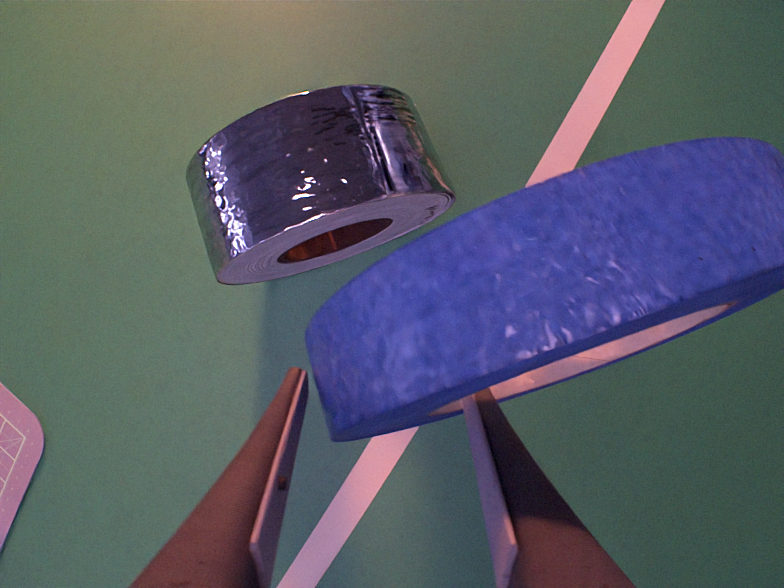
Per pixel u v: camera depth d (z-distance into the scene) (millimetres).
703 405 382
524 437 384
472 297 82
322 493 385
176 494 387
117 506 387
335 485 385
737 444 379
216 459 388
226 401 391
